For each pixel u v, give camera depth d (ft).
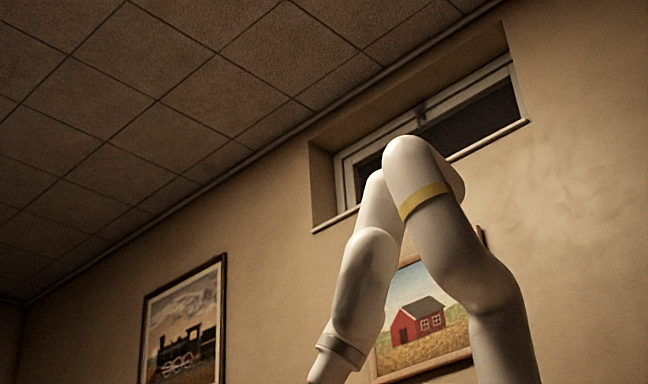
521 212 6.086
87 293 11.112
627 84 5.815
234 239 8.882
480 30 7.200
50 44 7.412
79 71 7.769
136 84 7.979
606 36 6.122
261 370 7.668
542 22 6.673
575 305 5.448
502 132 6.483
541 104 6.344
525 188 6.145
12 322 12.217
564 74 6.287
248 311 8.182
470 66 7.593
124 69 7.771
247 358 7.899
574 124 6.031
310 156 8.465
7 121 8.407
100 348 10.226
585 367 5.223
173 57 7.652
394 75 7.876
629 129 5.659
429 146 3.491
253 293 8.235
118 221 10.392
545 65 6.468
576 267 5.553
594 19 6.273
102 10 7.064
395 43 7.632
